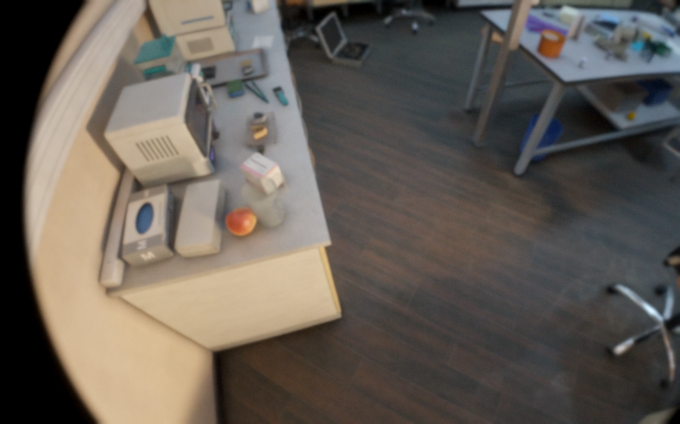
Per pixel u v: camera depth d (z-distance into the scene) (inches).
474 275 68.09
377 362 57.02
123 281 31.60
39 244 22.12
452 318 62.30
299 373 55.40
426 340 59.62
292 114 49.49
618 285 62.95
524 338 59.91
